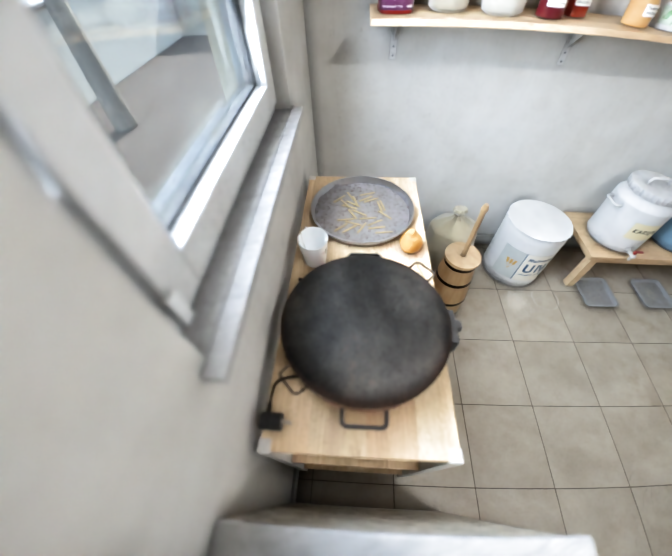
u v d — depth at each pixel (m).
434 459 0.584
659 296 1.648
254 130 0.668
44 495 0.183
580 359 1.444
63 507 0.196
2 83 0.175
